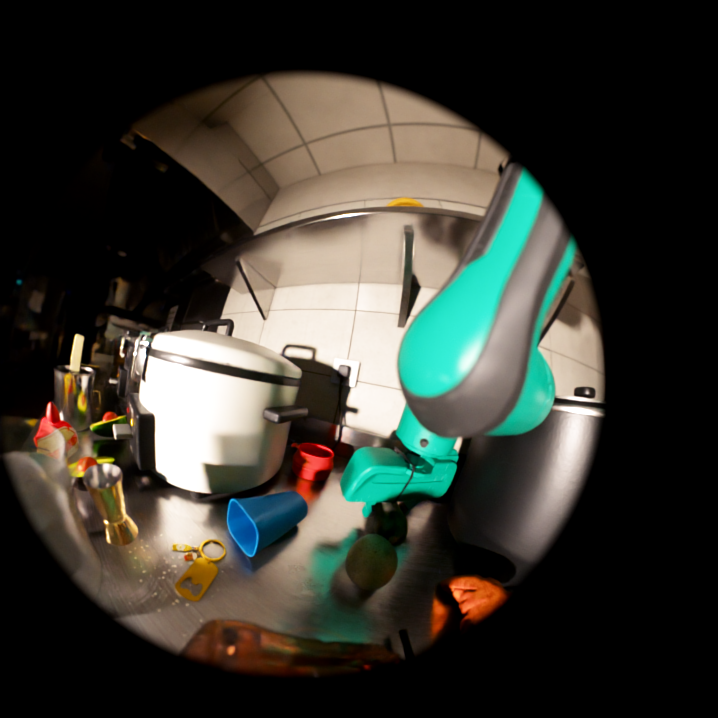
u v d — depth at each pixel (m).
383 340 0.475
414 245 0.279
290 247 0.418
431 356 0.071
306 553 0.133
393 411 0.439
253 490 0.244
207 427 0.185
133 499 0.120
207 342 0.185
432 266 0.316
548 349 0.168
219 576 0.079
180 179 0.557
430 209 0.175
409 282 0.332
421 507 0.222
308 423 0.527
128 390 0.355
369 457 0.181
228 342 0.212
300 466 0.318
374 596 0.067
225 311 0.867
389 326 0.470
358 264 0.429
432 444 0.143
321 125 0.301
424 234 0.234
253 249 0.445
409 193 0.429
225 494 0.213
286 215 0.783
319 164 0.626
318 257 0.443
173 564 0.071
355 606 0.059
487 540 0.063
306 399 0.573
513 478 0.075
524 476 0.062
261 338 0.704
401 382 0.098
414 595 0.055
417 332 0.085
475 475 0.142
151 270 1.675
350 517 0.208
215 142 0.314
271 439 0.250
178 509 0.146
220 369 0.186
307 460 0.317
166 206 0.798
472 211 0.279
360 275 0.481
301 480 0.309
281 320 0.665
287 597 0.071
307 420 0.530
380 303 0.488
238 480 0.210
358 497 0.173
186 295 1.240
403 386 0.095
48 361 0.905
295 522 0.163
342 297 0.553
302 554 0.131
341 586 0.086
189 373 0.176
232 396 0.197
